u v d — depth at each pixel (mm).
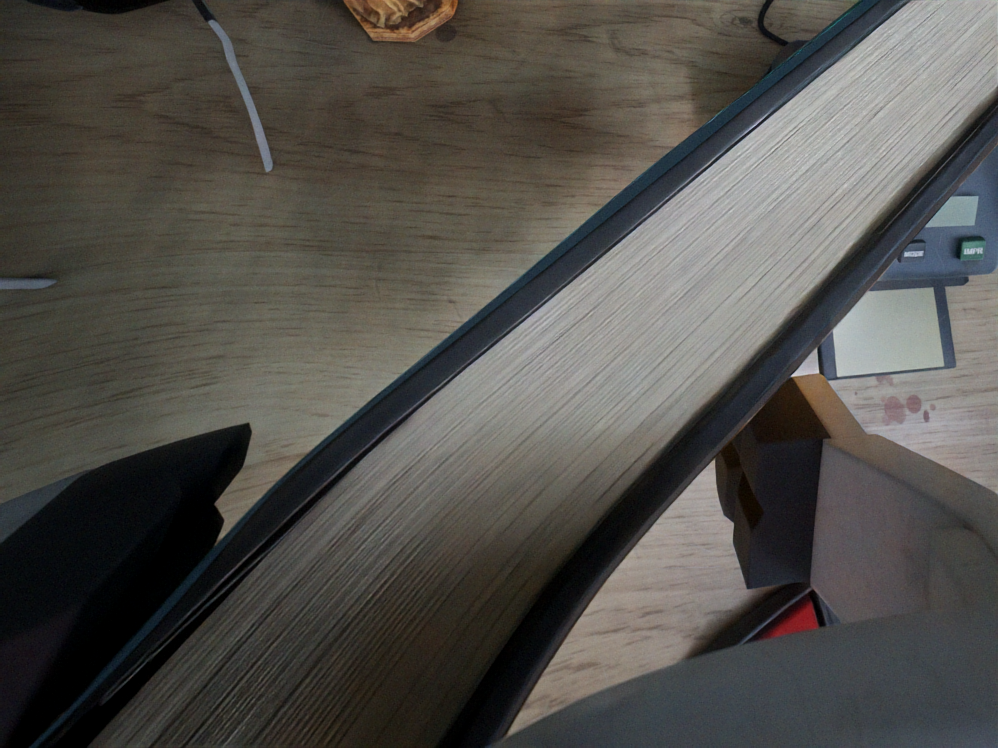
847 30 108
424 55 441
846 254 95
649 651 351
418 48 442
